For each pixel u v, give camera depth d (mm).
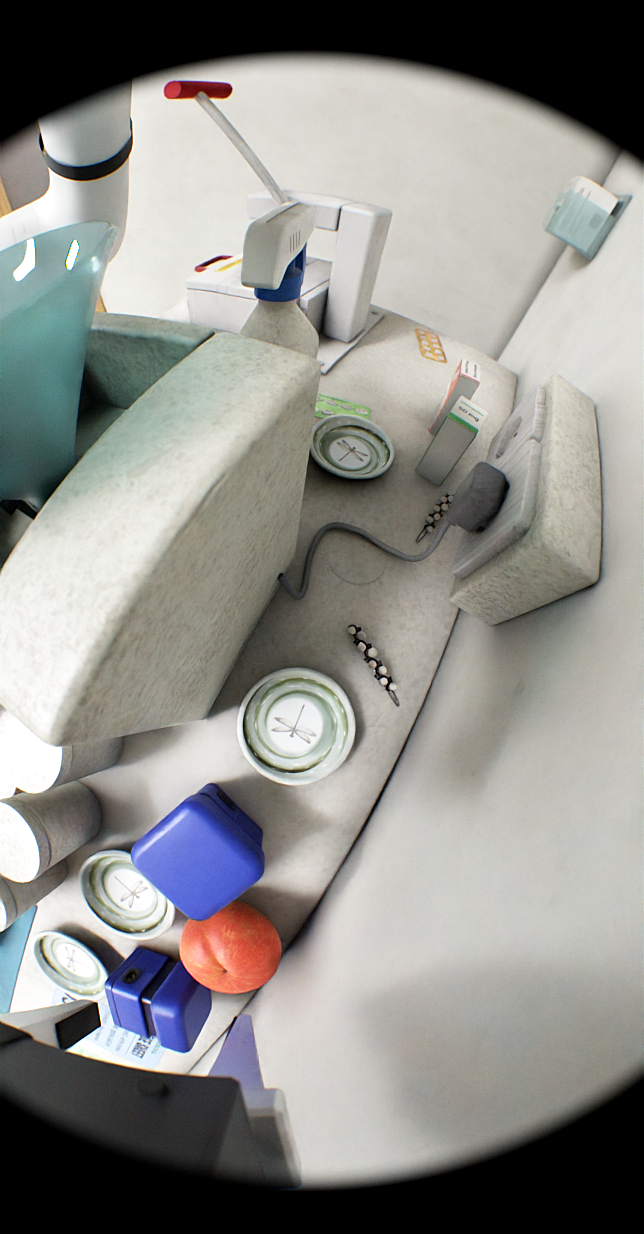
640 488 122
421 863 167
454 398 318
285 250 123
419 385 406
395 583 325
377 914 169
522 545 156
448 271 557
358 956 151
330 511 337
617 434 151
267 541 186
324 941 196
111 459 93
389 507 346
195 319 387
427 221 438
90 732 88
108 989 148
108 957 205
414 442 374
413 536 340
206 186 404
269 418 104
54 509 87
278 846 258
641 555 113
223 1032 195
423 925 128
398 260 570
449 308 665
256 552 176
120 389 158
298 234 124
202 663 182
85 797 235
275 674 271
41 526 85
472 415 277
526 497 158
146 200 424
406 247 526
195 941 176
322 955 184
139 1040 170
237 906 212
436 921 123
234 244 591
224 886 180
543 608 186
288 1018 148
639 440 127
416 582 327
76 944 187
